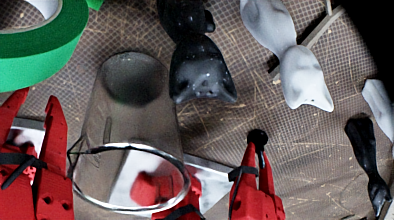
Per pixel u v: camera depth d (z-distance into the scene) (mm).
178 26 143
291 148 315
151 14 193
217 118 297
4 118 142
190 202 341
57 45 128
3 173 125
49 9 154
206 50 123
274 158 342
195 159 363
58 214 130
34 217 124
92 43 225
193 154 364
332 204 424
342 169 324
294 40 124
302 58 111
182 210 331
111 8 191
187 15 139
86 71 257
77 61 245
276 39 131
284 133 294
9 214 117
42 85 274
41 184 131
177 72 132
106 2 186
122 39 220
